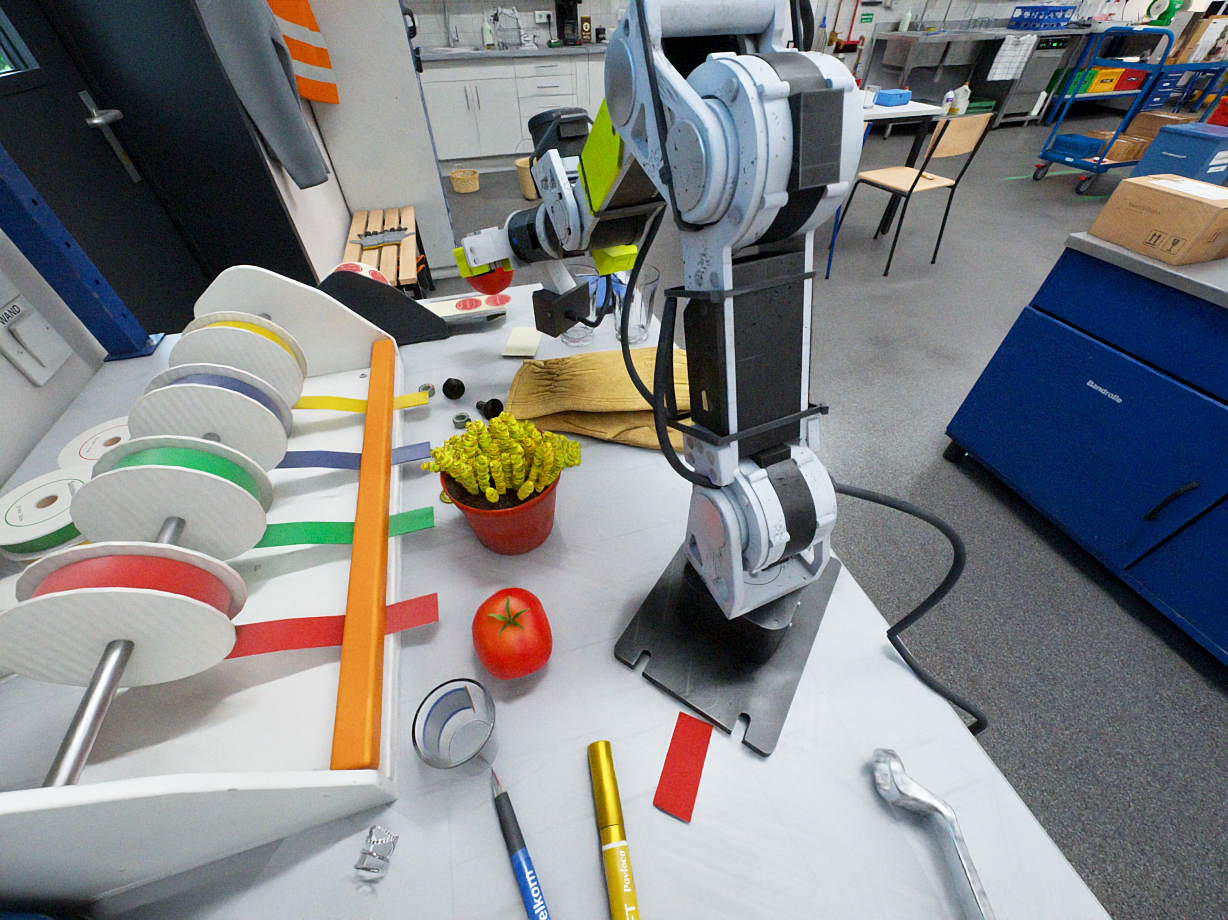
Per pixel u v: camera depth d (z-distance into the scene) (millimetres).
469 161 4551
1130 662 1240
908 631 1306
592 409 536
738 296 243
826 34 5089
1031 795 1040
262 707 341
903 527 1557
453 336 723
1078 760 1086
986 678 1216
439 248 2798
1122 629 1304
